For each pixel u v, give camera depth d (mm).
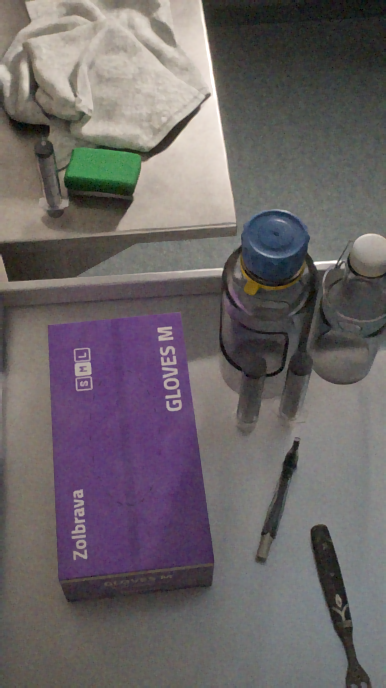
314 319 914
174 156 1108
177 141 1122
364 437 846
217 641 746
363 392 871
